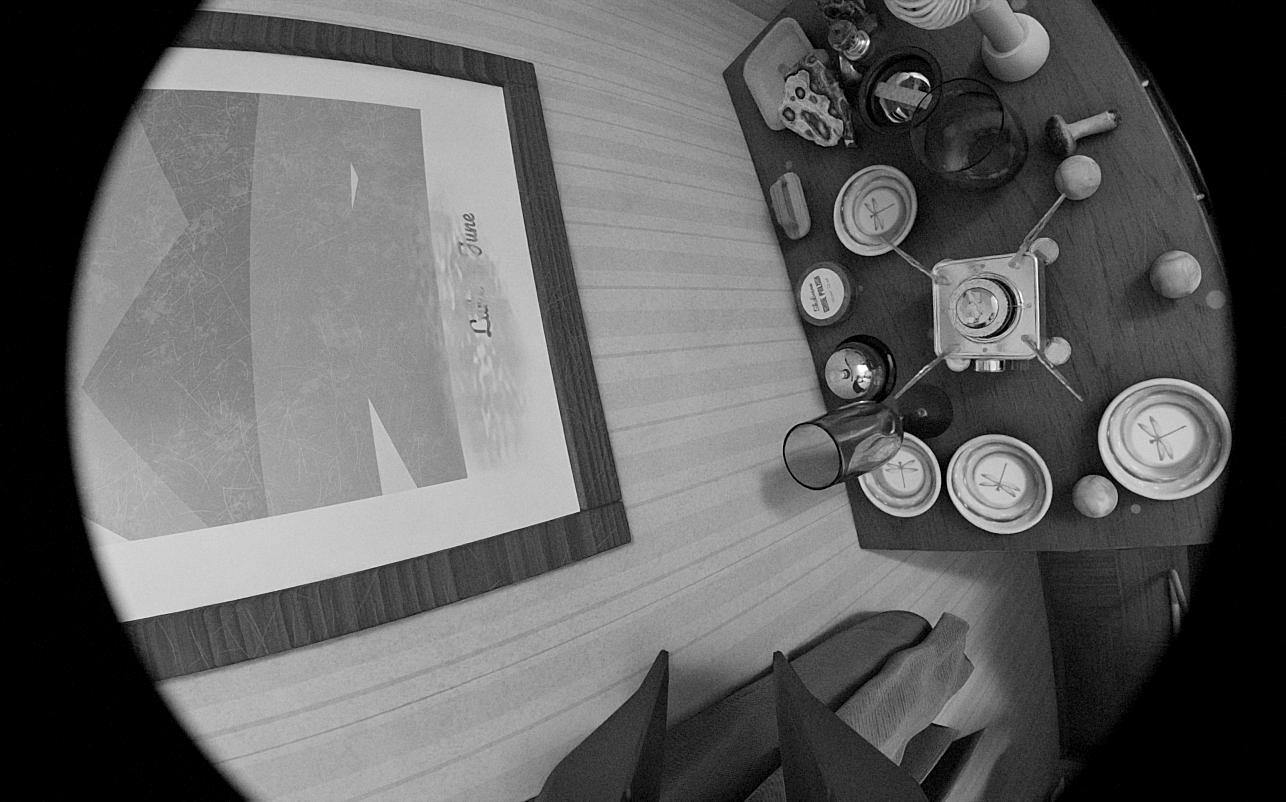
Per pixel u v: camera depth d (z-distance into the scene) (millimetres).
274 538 226
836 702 295
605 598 342
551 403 345
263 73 272
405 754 240
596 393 358
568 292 366
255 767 193
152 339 210
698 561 398
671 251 473
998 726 663
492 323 333
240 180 254
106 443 186
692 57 596
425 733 250
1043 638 863
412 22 365
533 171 375
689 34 610
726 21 686
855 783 87
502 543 290
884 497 483
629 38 530
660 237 469
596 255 418
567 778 93
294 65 286
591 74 475
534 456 328
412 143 329
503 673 287
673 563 383
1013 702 715
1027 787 705
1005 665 717
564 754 292
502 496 308
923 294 439
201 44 245
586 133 449
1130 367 297
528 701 290
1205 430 249
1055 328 343
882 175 442
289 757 205
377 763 230
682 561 389
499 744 272
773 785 213
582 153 439
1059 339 340
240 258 247
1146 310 284
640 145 488
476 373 317
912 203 415
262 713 205
